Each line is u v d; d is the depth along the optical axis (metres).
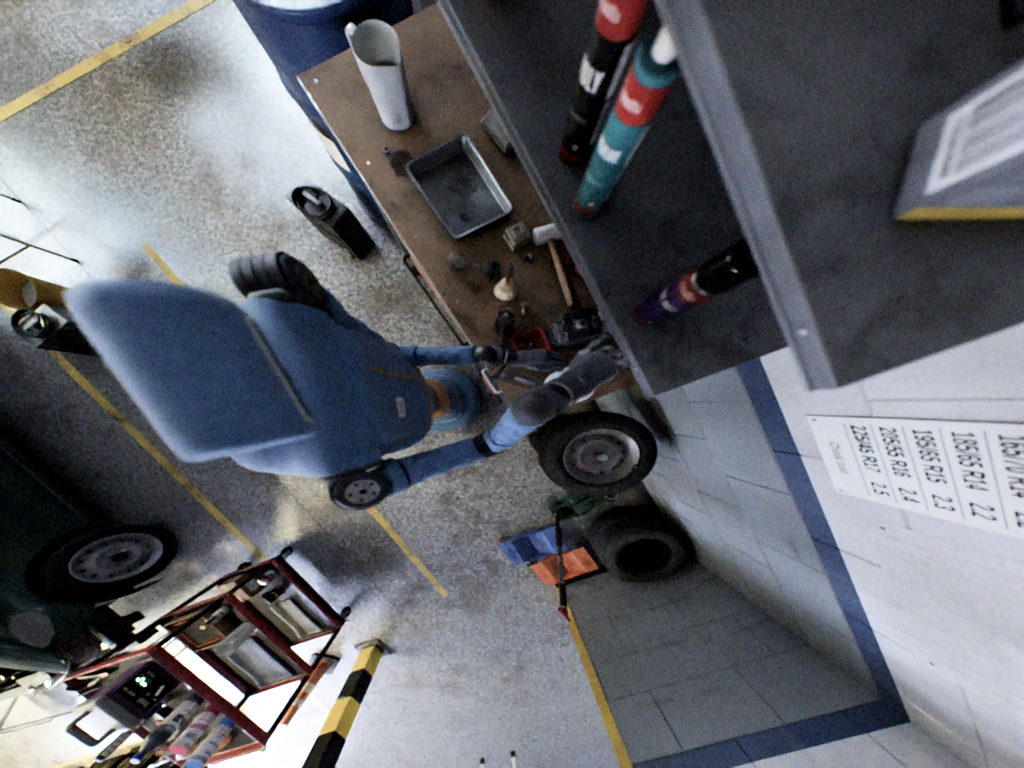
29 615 1.341
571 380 0.390
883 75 0.197
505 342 0.876
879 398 0.472
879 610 0.739
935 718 0.793
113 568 1.670
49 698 2.380
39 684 1.402
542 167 0.438
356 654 2.286
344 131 0.743
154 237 1.554
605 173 0.367
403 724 2.483
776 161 0.209
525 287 0.838
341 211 1.276
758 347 0.506
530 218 0.795
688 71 0.210
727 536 1.244
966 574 0.512
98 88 1.394
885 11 0.189
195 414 0.212
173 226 1.541
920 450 0.460
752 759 0.942
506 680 2.365
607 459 1.160
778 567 1.036
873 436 0.508
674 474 1.346
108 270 1.592
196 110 1.418
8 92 1.396
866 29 0.191
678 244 0.465
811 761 0.893
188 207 1.520
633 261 0.471
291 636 2.007
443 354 0.709
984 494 0.424
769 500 0.863
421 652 2.285
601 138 0.336
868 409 0.497
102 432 1.821
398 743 2.541
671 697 1.182
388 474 0.493
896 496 0.533
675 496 1.494
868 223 0.219
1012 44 0.193
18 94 1.398
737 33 0.191
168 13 1.328
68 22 1.334
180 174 1.484
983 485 0.419
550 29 0.398
